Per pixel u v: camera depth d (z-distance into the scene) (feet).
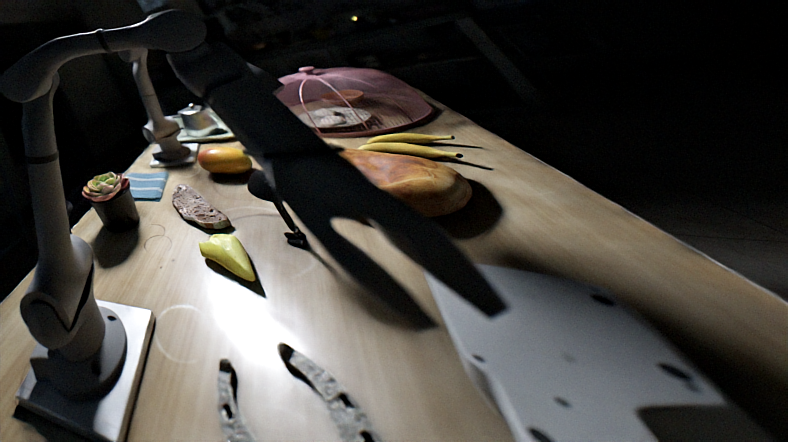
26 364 1.186
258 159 0.829
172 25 1.032
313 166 0.716
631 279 0.893
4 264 5.084
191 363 1.015
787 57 3.689
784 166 2.910
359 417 0.757
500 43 6.104
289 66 6.948
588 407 0.612
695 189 2.939
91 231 1.998
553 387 0.652
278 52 7.002
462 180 1.402
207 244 1.457
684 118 3.901
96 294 1.440
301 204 0.691
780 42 3.675
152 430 0.868
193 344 1.075
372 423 0.755
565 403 0.632
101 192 1.935
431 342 0.882
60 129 13.506
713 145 3.373
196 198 1.976
